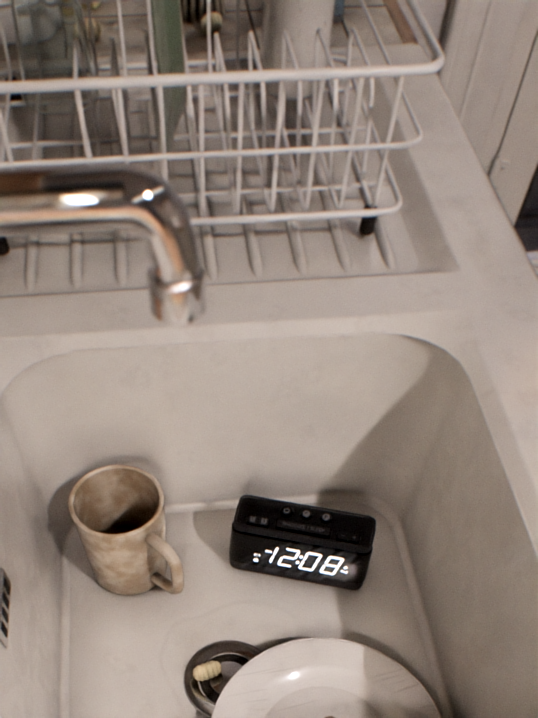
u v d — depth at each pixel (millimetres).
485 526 497
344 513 595
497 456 475
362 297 538
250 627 615
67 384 543
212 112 698
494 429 481
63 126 684
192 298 257
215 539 660
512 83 991
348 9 785
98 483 583
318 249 591
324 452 633
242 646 604
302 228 605
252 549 610
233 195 579
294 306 533
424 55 725
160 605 625
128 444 602
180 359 534
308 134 670
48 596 577
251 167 650
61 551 645
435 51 488
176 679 590
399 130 656
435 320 527
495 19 893
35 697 506
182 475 641
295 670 577
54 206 224
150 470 632
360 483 670
